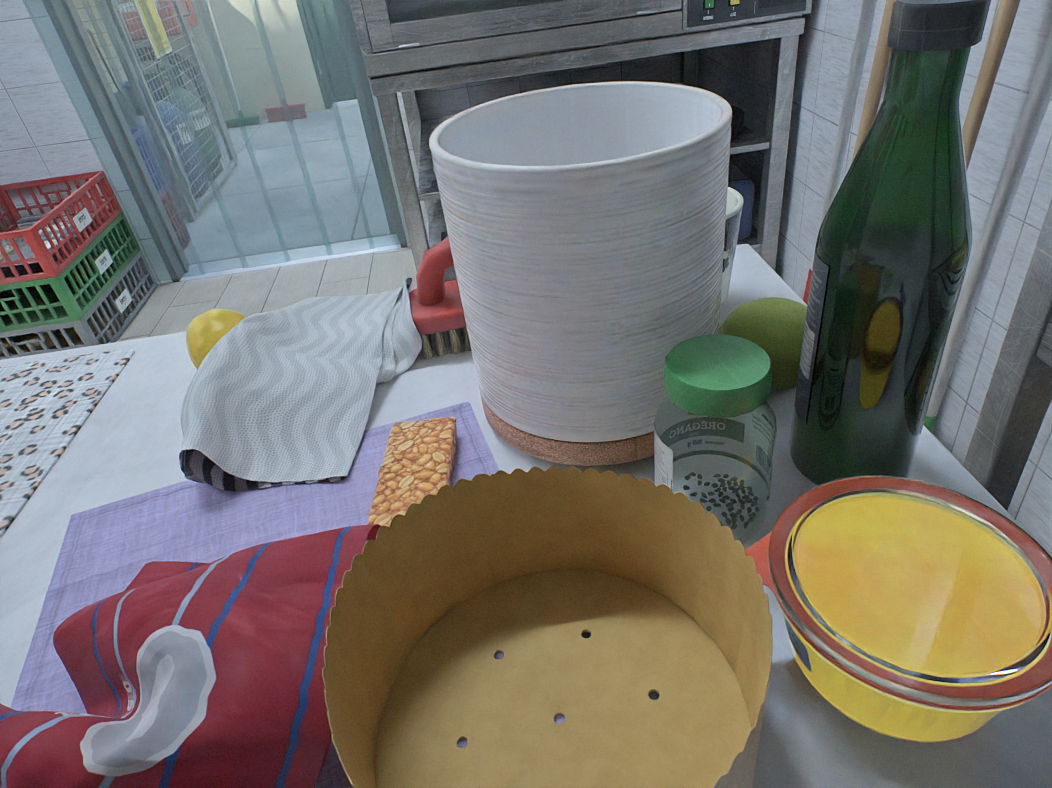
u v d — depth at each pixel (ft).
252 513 1.384
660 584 1.103
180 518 1.395
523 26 5.563
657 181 1.044
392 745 0.957
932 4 0.850
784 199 7.067
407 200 6.361
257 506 1.399
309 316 1.929
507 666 1.036
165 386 1.825
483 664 1.043
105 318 8.157
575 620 1.088
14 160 8.480
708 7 5.638
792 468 1.330
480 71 5.783
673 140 1.399
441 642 1.082
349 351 1.774
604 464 1.348
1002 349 1.675
